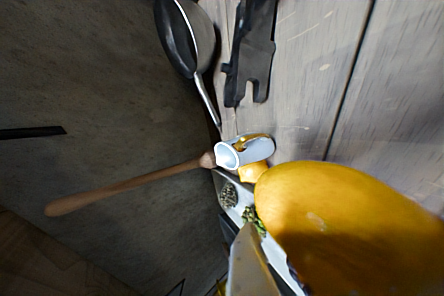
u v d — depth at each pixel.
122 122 0.249
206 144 0.404
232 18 0.159
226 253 0.573
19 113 0.174
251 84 0.172
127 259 0.340
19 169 0.187
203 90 0.230
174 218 0.406
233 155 0.194
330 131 0.115
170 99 0.295
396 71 0.075
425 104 0.071
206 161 0.268
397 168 0.089
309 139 0.133
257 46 0.118
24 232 0.194
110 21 0.203
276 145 0.174
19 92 0.169
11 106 0.168
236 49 0.118
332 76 0.100
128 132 0.261
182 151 0.355
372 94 0.086
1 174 0.178
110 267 0.317
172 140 0.327
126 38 0.220
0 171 0.177
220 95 0.248
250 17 0.106
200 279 0.625
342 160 0.115
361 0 0.076
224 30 0.177
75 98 0.202
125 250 0.329
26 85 0.171
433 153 0.075
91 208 0.257
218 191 0.441
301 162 0.050
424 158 0.078
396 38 0.071
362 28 0.080
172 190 0.370
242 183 0.275
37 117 0.184
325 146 0.123
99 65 0.208
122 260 0.332
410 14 0.066
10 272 0.164
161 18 0.177
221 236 0.638
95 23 0.194
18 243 0.183
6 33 0.153
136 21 0.222
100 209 0.267
